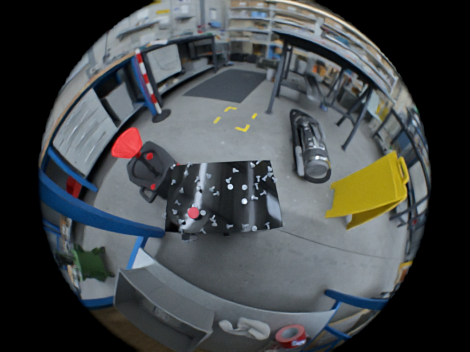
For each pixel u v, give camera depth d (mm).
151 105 1044
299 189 775
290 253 598
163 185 629
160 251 588
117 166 857
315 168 647
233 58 2360
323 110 1305
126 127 1130
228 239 643
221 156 881
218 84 1483
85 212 148
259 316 293
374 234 556
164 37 742
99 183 772
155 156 718
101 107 479
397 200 180
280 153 902
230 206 383
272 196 397
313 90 911
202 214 365
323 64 1806
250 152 899
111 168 849
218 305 326
